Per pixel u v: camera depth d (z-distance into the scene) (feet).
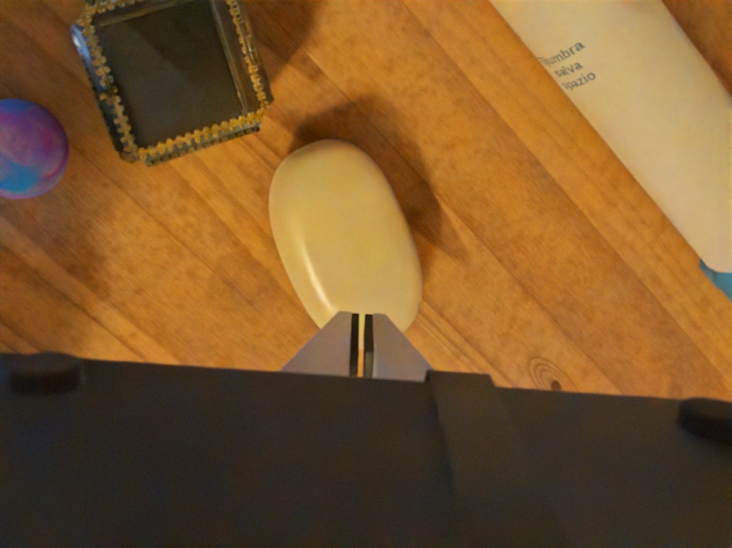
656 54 1.105
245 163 1.132
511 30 1.228
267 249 1.161
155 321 1.127
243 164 1.132
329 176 1.070
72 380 0.222
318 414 0.218
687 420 0.227
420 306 1.250
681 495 0.187
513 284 1.296
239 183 1.134
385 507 0.171
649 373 1.407
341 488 0.178
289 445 0.198
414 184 1.216
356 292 1.106
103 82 0.916
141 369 0.243
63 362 0.226
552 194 1.293
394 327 0.624
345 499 0.173
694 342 1.428
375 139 1.186
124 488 0.170
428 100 1.203
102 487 0.170
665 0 1.304
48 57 1.033
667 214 1.280
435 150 1.219
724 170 1.174
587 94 1.154
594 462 0.201
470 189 1.247
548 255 1.308
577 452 0.206
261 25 1.110
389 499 0.174
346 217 1.084
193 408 0.216
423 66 1.192
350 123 1.171
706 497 0.187
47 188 0.986
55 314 1.084
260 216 1.150
